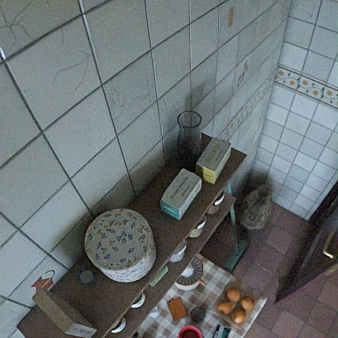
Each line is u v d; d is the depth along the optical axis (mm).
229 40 893
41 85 429
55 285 735
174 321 1325
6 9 320
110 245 673
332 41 1240
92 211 729
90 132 582
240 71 1105
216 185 892
